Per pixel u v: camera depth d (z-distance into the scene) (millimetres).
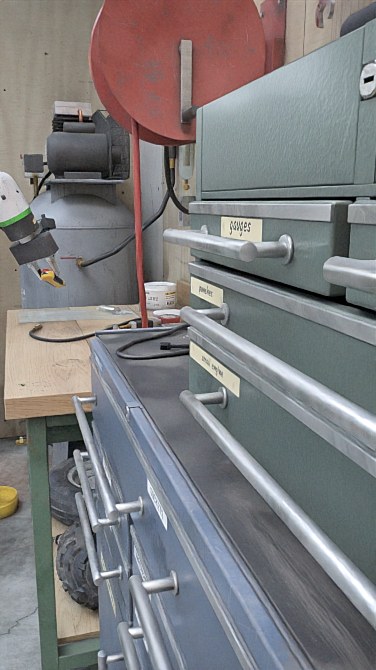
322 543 290
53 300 2303
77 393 1172
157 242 2558
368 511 312
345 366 326
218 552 388
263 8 1382
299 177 391
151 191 2609
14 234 1674
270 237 411
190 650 459
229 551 390
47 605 1304
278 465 421
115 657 786
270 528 413
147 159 2646
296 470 393
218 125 534
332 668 289
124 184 2817
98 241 2270
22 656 1531
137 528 654
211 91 1274
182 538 456
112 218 2304
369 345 302
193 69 1255
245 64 1280
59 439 1292
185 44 1225
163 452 542
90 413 1233
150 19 1207
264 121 439
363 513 317
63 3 2565
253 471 370
